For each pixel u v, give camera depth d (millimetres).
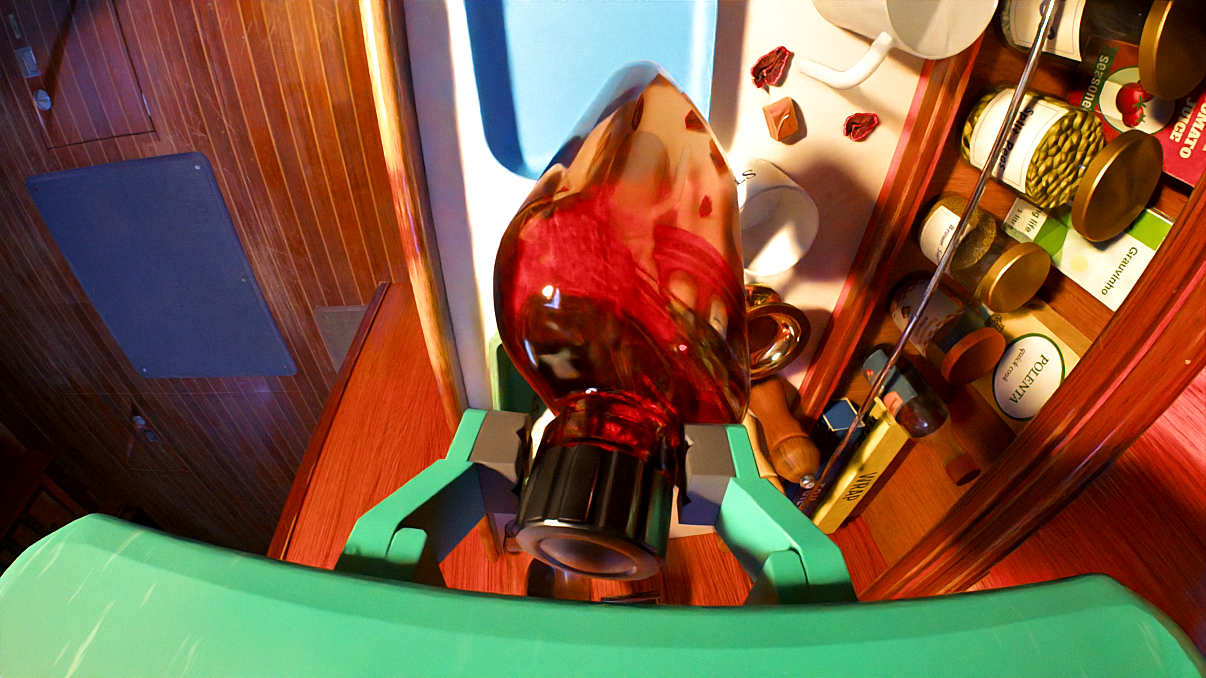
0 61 774
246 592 54
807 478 460
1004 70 341
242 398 1630
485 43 302
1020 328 448
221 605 52
